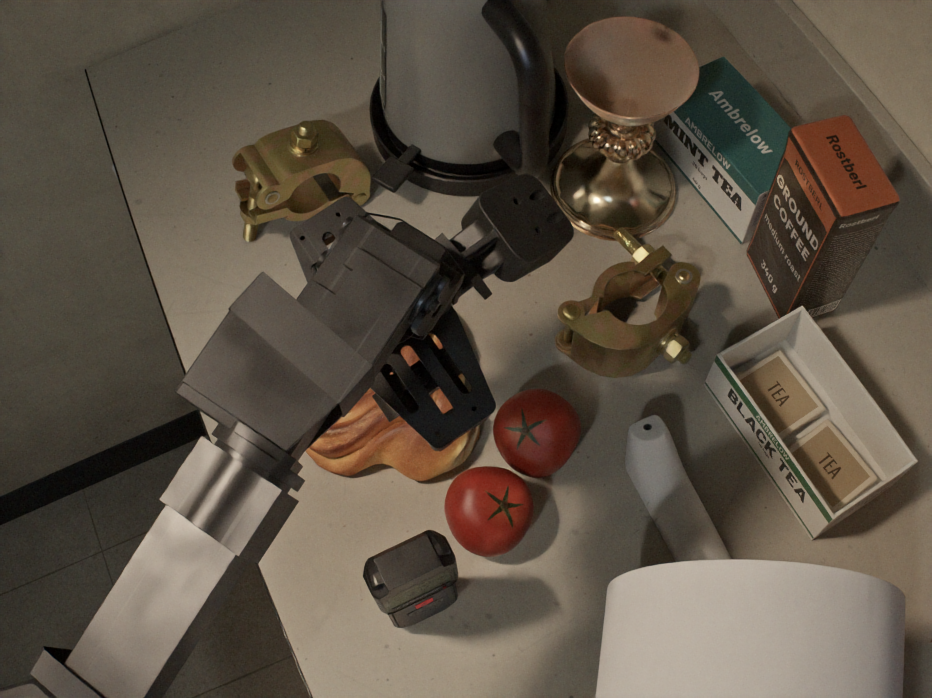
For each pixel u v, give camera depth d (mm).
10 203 1082
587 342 748
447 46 735
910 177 773
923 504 728
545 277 830
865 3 754
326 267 436
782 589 517
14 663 1583
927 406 764
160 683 405
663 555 722
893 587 542
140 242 863
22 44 908
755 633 509
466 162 843
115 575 1652
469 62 747
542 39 776
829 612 511
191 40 971
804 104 880
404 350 749
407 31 740
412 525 740
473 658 694
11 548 1677
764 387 763
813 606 512
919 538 716
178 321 825
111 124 927
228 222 868
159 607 407
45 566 1661
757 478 745
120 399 1542
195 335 819
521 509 695
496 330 810
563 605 709
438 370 551
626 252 838
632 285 796
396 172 833
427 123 813
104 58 976
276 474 415
